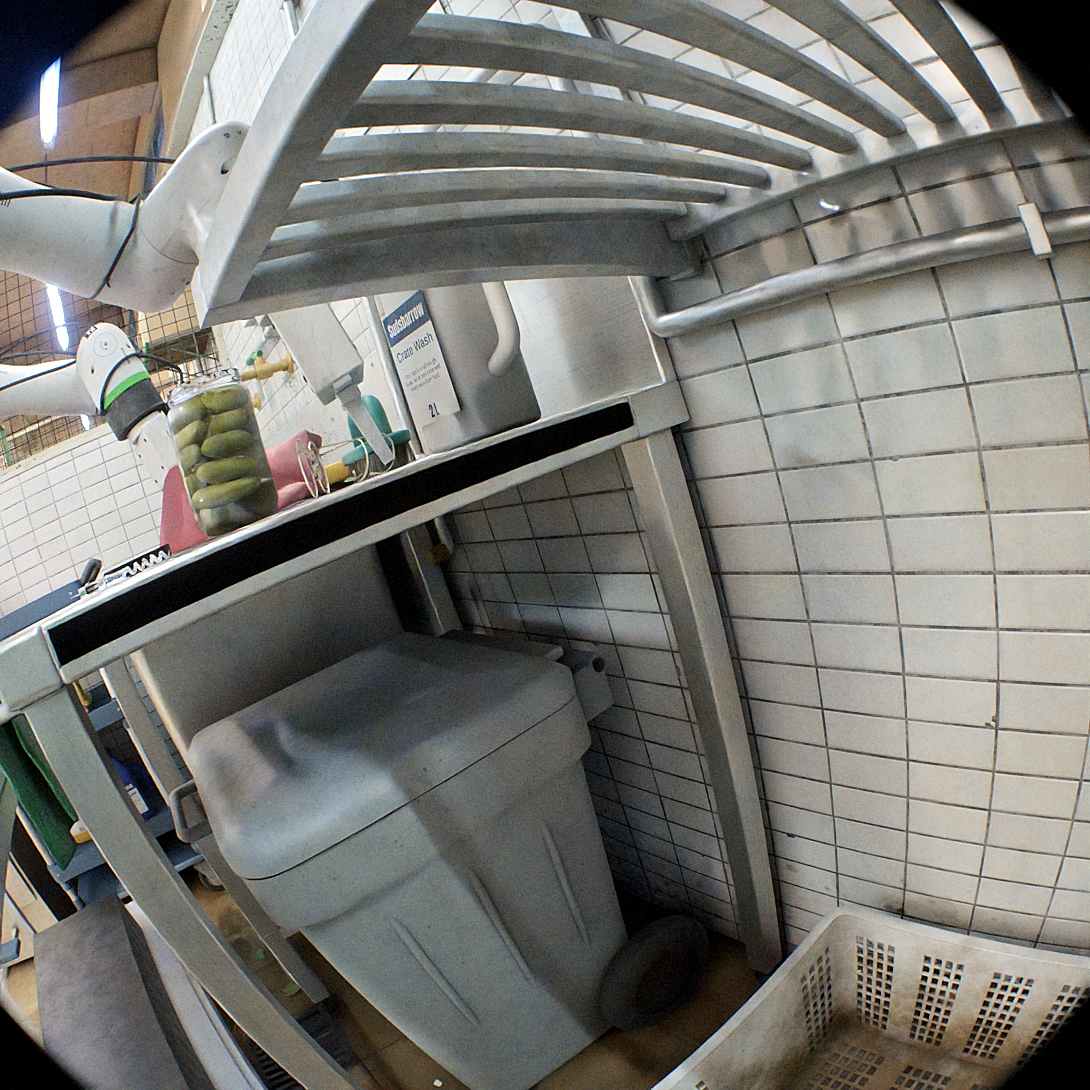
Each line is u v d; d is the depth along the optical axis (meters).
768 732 0.678
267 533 0.375
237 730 0.704
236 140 0.408
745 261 0.485
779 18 0.331
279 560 0.380
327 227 0.292
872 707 0.553
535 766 0.617
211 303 0.277
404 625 1.394
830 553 0.538
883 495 0.474
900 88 0.219
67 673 0.294
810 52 0.333
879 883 0.607
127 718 0.773
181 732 0.891
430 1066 0.763
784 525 0.568
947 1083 0.402
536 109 0.219
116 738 1.562
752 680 0.670
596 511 0.766
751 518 0.595
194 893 1.401
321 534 0.396
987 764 0.459
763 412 0.538
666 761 0.847
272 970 1.059
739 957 0.837
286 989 0.990
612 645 0.843
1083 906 0.372
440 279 0.380
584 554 0.816
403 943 0.544
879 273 0.367
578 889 0.681
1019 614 0.401
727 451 0.587
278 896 0.463
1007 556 0.398
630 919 1.016
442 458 0.448
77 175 2.425
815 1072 0.526
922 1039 0.493
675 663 0.759
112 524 1.581
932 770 0.513
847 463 0.491
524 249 0.404
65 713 0.299
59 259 0.392
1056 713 0.388
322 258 0.322
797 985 0.531
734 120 0.420
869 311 0.419
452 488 0.453
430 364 0.573
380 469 0.729
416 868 0.550
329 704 0.701
